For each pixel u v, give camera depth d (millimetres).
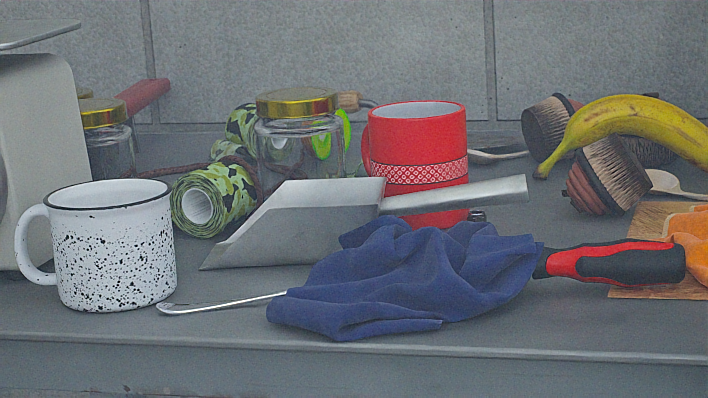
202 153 1502
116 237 974
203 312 979
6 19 1678
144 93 1535
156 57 1638
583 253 959
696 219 1063
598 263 955
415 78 1561
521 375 911
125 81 1656
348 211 1045
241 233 1141
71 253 983
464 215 1159
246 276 1056
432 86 1558
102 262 977
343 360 943
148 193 1041
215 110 1635
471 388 923
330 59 1582
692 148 1250
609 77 1503
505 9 1515
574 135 1281
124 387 994
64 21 1147
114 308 987
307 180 1133
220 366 969
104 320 976
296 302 928
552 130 1324
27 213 1013
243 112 1437
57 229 987
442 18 1536
